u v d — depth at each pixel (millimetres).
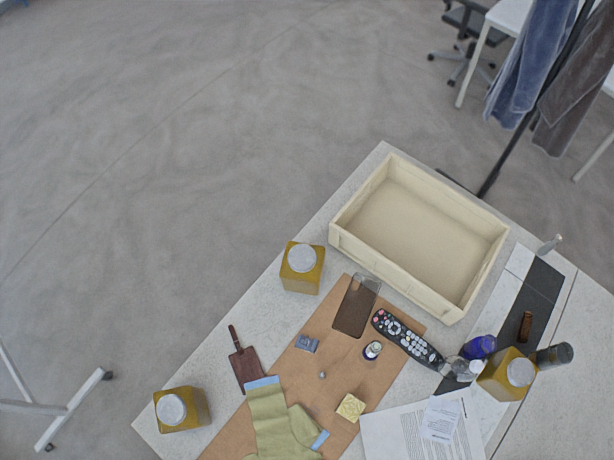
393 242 979
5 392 1459
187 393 721
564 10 798
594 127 2227
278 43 2631
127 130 2255
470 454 732
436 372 832
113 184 2047
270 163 2068
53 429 1305
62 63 2775
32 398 1173
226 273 1769
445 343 864
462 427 764
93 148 2200
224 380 837
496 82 1289
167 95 2396
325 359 853
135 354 1585
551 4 816
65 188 2055
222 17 2881
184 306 1695
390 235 989
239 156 2100
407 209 1025
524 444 731
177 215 1928
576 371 802
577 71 938
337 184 1990
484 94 2340
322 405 804
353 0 2964
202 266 1788
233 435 773
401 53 2548
